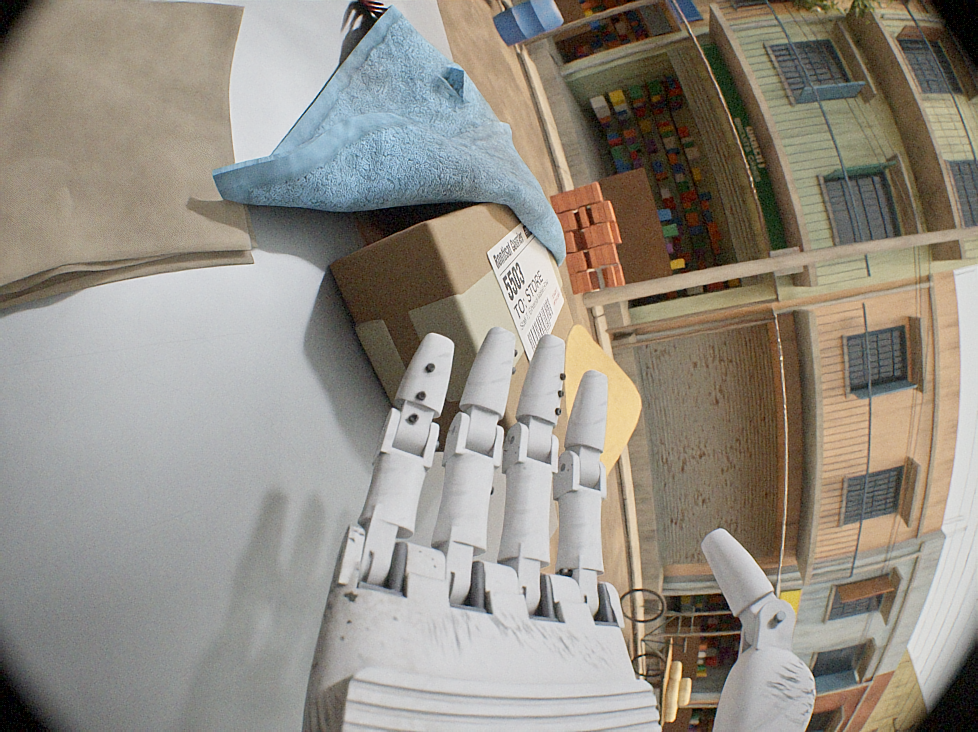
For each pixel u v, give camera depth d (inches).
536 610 3.54
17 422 2.31
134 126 3.55
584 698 2.45
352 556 3.06
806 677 2.18
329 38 7.39
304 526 5.59
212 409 4.67
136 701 2.43
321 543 5.78
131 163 3.59
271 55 5.90
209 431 4.57
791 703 2.03
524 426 4.95
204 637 3.64
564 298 11.30
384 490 3.68
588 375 5.61
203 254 4.76
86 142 2.94
